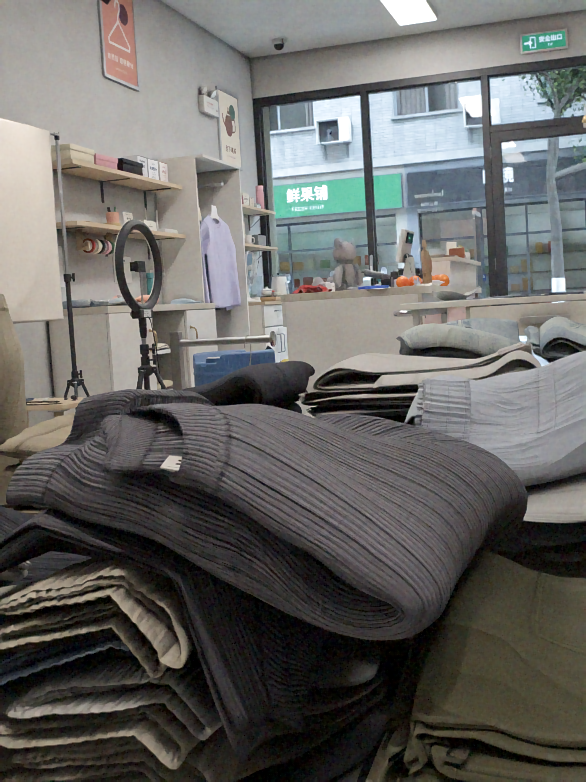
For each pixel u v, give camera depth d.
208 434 0.583
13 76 4.874
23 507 1.321
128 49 6.061
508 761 0.511
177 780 0.616
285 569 0.556
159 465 0.583
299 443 0.612
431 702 0.528
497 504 0.636
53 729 0.650
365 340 4.571
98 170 5.276
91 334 5.028
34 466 0.675
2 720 0.657
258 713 0.606
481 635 0.562
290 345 4.691
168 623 0.607
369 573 0.519
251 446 0.576
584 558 0.804
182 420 0.593
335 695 0.784
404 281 5.226
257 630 0.632
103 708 0.619
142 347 3.779
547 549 0.832
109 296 5.761
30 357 4.955
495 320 2.027
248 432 0.587
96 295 5.615
